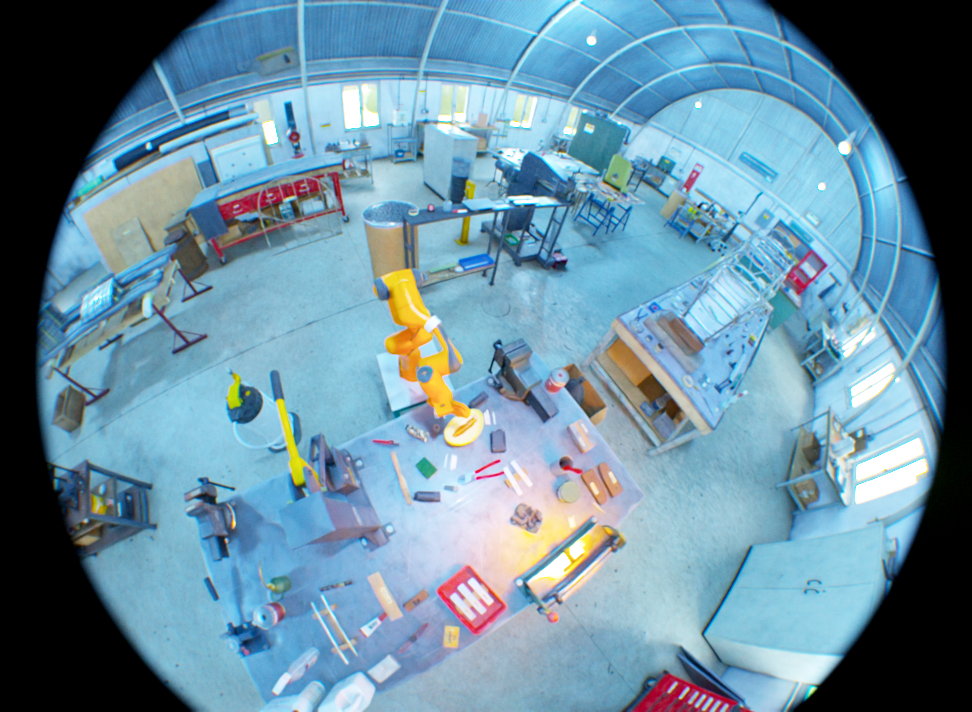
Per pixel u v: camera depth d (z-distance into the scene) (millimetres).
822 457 2401
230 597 680
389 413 2192
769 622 1009
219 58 1597
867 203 2703
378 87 4053
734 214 6896
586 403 2455
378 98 4262
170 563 1046
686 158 7318
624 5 2496
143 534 1049
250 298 2567
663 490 2189
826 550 1059
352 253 3239
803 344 4789
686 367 1888
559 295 3414
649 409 2374
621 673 1265
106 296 1122
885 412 1613
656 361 1931
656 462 2342
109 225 1644
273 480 1028
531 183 3176
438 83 4548
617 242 4728
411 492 1151
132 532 942
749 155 5453
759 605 1222
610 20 3024
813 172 4036
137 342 1889
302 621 731
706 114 5864
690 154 7095
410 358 1369
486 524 1129
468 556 1038
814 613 747
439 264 3353
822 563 1007
